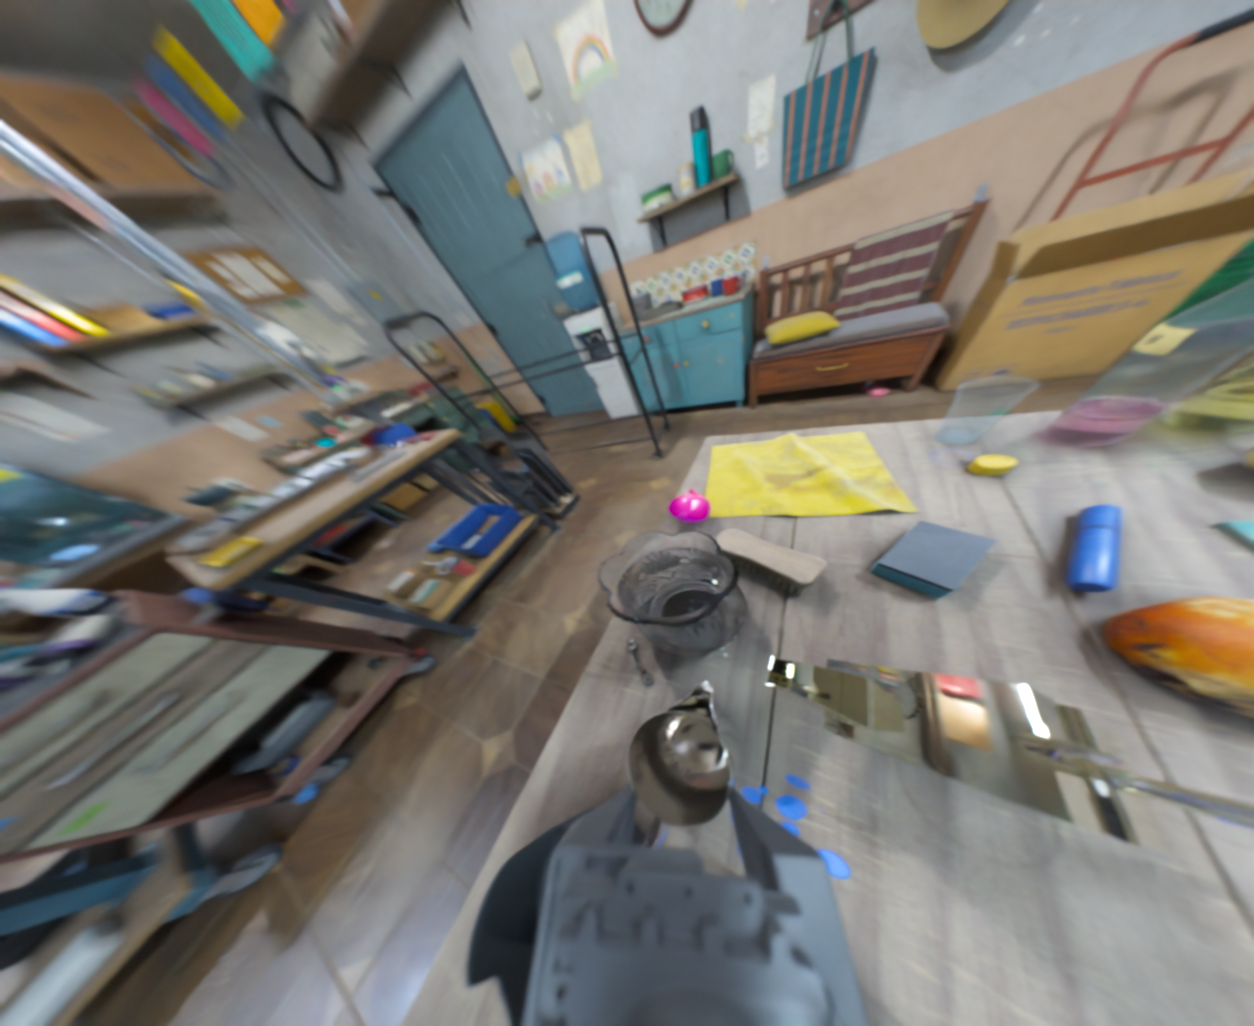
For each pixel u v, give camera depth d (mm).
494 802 815
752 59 1139
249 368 1770
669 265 1794
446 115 1504
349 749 1056
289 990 665
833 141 1220
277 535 759
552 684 1017
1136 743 177
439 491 2653
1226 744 168
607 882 101
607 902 94
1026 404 1353
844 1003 87
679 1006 75
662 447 2056
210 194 1523
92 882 699
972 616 248
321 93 1411
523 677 1068
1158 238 979
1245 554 227
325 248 2072
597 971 83
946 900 158
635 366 2072
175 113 1337
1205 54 922
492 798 823
